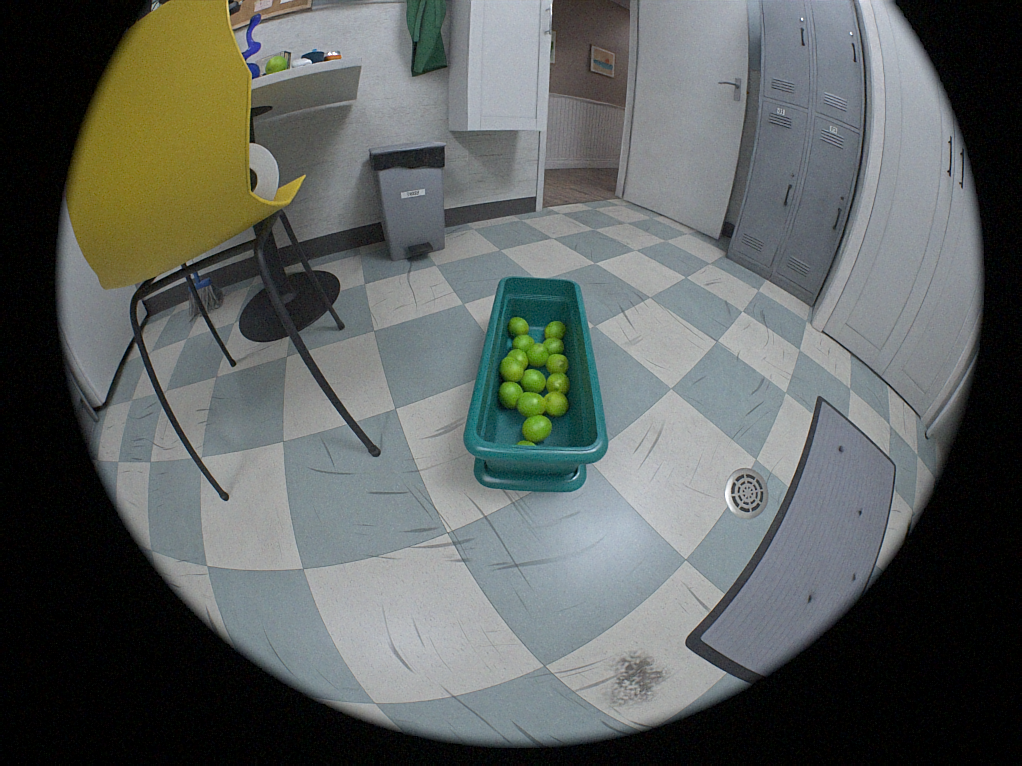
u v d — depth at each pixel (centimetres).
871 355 50.9
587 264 120.3
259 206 26.3
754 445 44.7
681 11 114.3
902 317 35.5
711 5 94.3
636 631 16.8
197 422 35.0
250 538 19.9
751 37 95.8
